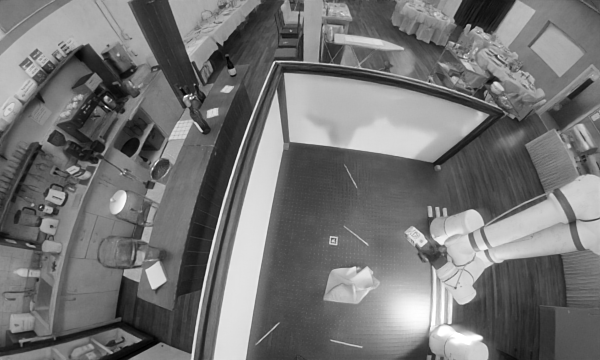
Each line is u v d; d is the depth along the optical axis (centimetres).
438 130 88.9
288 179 117.3
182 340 146.0
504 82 221.4
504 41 337.1
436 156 111.9
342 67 67.2
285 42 279.7
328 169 119.4
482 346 47.2
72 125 107.9
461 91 294.2
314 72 69.7
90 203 126.9
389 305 85.0
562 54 164.5
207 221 125.2
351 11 477.0
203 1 287.9
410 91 71.2
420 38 384.1
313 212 108.2
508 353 111.0
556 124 277.2
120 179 163.3
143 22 73.1
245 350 75.0
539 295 131.1
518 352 107.4
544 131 259.2
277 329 82.9
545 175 190.4
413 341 75.7
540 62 233.3
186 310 159.5
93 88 122.4
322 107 93.3
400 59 333.6
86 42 111.2
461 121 77.3
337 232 103.0
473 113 69.8
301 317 85.2
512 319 128.1
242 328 68.5
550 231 34.0
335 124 104.5
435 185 112.7
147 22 76.0
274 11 480.0
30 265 81.4
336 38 204.6
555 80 204.6
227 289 50.4
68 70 103.6
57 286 84.7
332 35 201.9
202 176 99.3
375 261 95.3
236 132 164.4
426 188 111.8
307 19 177.7
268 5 520.5
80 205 115.1
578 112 197.8
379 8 515.0
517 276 149.0
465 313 143.3
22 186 78.9
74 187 120.3
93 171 129.2
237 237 56.5
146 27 77.1
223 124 116.6
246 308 73.4
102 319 124.6
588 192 19.5
